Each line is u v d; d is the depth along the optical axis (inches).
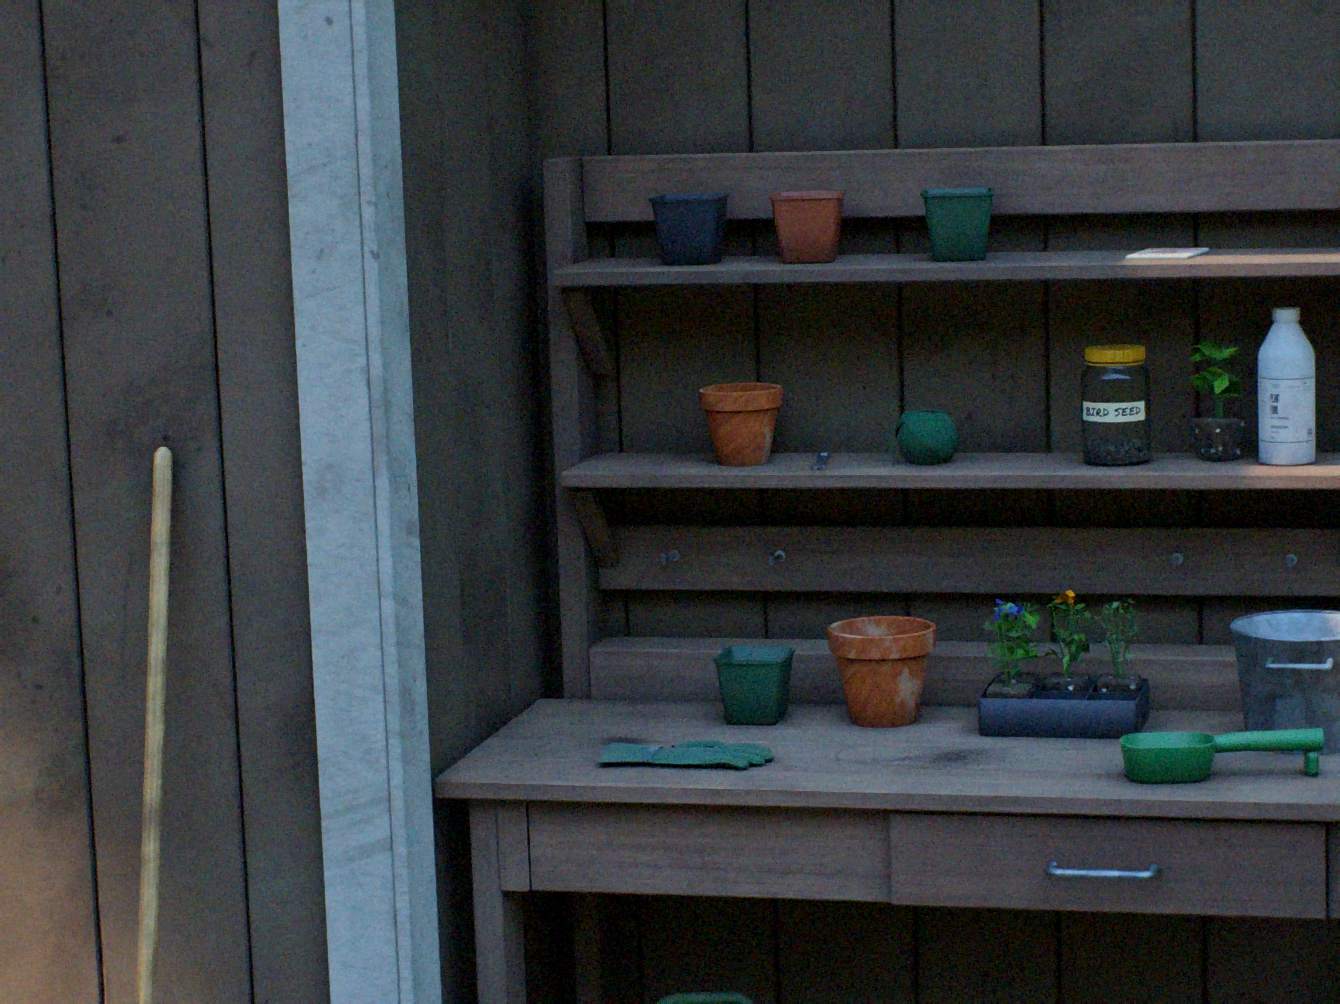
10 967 165.33
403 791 158.07
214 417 158.12
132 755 161.91
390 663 157.14
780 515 180.72
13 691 162.93
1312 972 177.55
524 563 179.79
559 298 177.11
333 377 155.60
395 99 156.66
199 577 159.59
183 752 161.23
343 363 155.37
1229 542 173.10
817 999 184.53
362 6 152.45
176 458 158.92
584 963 182.68
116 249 158.00
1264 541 172.66
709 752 164.14
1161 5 171.57
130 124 156.84
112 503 160.09
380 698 157.54
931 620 179.59
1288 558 170.05
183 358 158.04
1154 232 173.47
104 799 162.64
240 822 161.18
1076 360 175.50
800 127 177.13
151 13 155.73
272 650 159.27
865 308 177.80
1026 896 157.28
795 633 181.55
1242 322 173.09
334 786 158.82
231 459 158.25
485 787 162.37
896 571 177.65
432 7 164.23
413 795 159.49
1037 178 172.57
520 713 179.13
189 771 161.31
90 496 160.31
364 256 154.30
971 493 177.98
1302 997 177.89
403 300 157.86
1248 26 170.68
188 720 160.90
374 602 156.86
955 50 174.50
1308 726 161.24
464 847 169.61
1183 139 172.36
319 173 154.20
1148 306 174.14
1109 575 174.90
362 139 153.44
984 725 167.81
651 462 177.06
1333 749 161.67
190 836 161.84
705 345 180.25
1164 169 170.92
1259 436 168.68
